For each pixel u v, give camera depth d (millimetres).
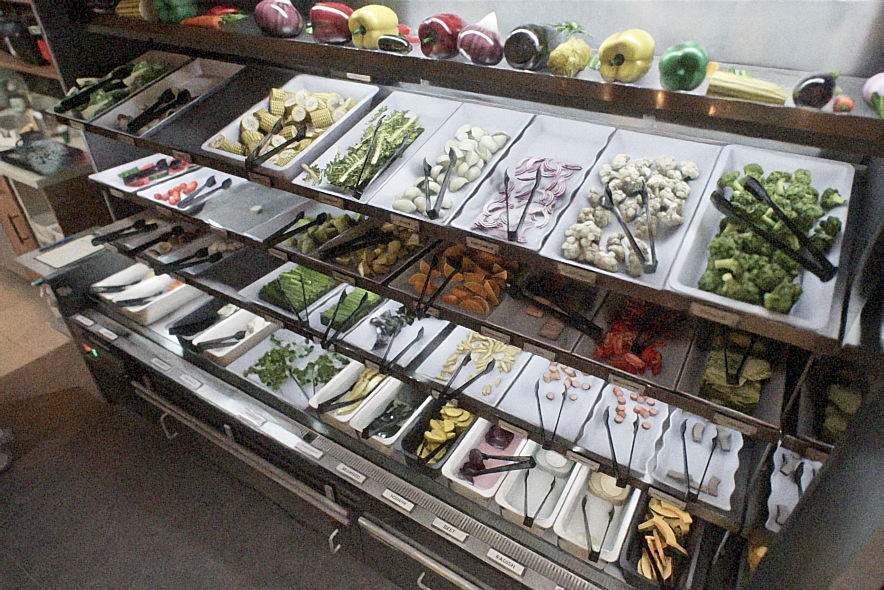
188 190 1999
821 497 1044
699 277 1020
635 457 1287
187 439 2117
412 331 1683
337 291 1874
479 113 1489
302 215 1829
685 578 1249
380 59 1279
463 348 1575
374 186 1362
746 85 935
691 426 1369
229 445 1840
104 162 2114
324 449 1811
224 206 1941
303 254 1650
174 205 1931
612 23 1293
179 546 1911
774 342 1299
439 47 1225
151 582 1806
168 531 1958
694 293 934
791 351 1271
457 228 1218
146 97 1865
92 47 1956
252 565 1856
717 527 1428
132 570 1839
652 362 1217
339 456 1621
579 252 1073
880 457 840
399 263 1610
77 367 2681
